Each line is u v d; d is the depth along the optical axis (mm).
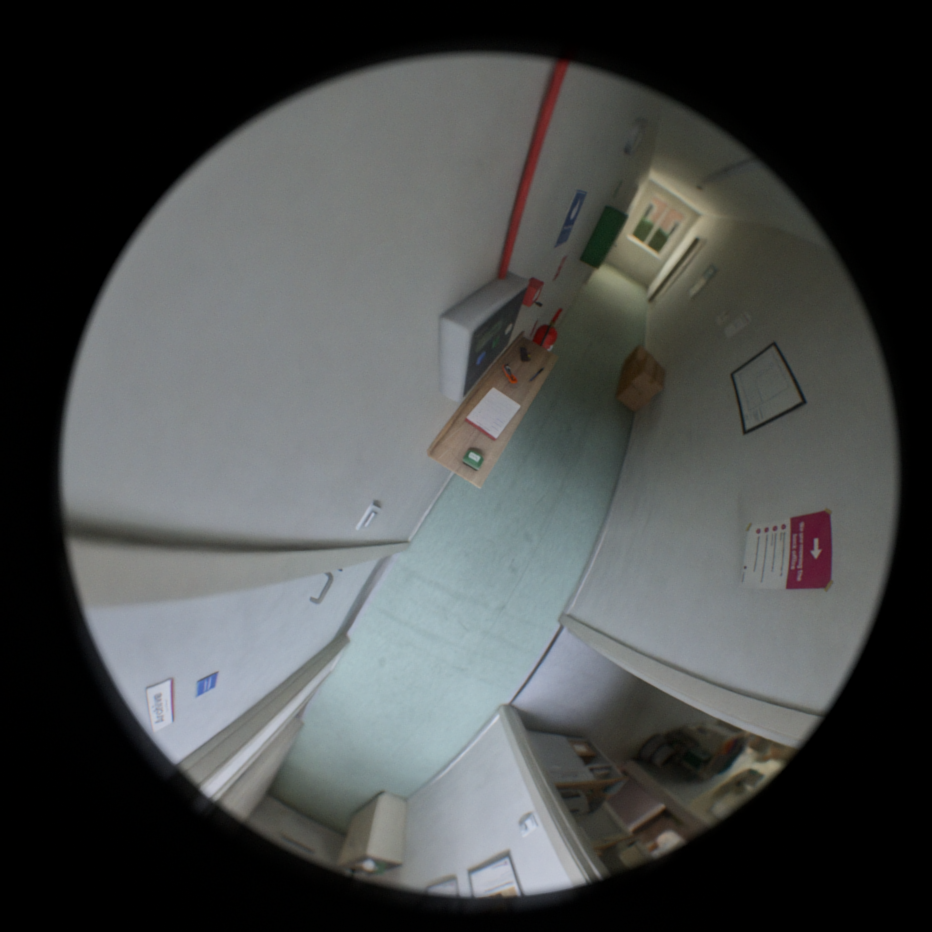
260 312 106
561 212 416
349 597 1144
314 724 984
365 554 734
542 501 1884
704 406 1185
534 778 545
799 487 347
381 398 381
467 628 1532
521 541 1772
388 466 588
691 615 655
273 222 58
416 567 1611
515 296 448
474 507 1794
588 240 988
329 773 742
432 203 156
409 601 1531
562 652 1550
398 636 1438
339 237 117
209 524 138
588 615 1364
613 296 3214
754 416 688
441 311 367
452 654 1454
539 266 631
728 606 498
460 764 987
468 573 1653
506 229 314
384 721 1158
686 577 813
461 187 157
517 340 1059
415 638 1454
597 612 1302
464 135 77
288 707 495
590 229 829
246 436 159
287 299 122
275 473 225
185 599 94
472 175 146
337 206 87
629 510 1648
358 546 645
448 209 181
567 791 506
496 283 429
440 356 473
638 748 1166
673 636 674
